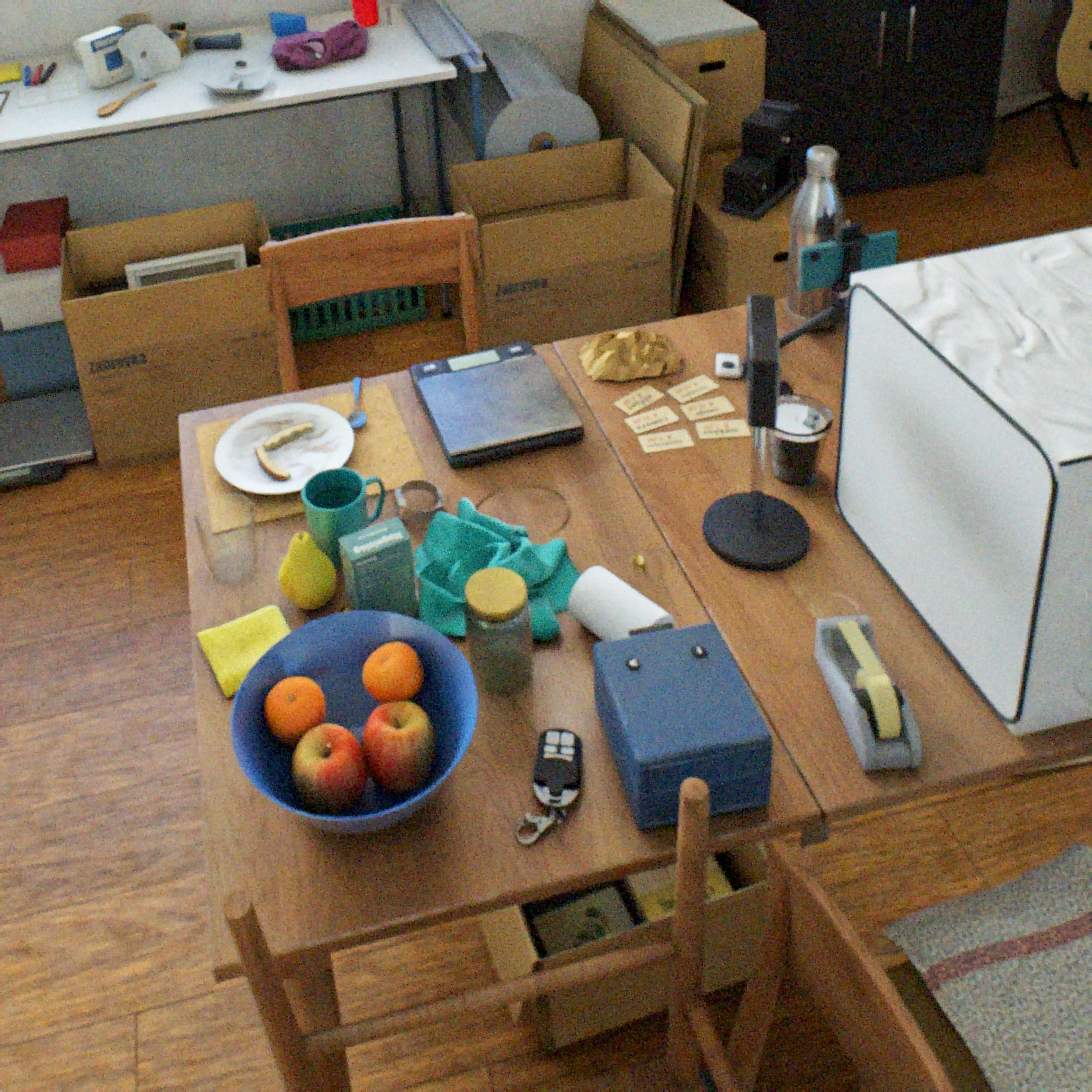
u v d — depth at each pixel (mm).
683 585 1466
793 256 1885
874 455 1435
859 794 1200
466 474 1684
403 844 1196
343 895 1155
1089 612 1189
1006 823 1932
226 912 981
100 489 2877
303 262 2264
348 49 3224
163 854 2016
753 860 1763
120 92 3166
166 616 2493
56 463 2934
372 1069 1693
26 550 2710
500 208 3246
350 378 3192
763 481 1496
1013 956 1316
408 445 1748
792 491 1595
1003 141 4087
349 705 1322
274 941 1121
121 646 2432
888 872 1878
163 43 3280
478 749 1286
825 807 1191
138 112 3026
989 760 1221
